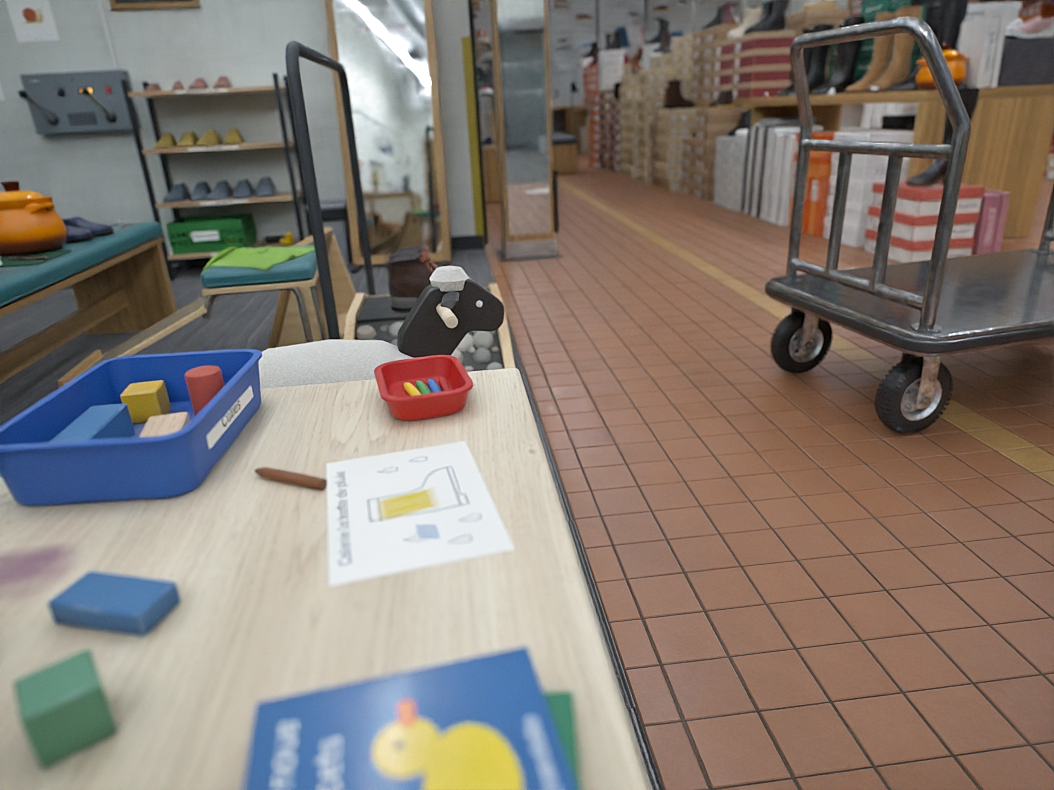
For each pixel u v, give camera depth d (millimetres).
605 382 2182
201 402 811
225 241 3877
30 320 3227
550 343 2567
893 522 1406
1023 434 1732
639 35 13365
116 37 3720
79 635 495
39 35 3677
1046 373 2087
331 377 1287
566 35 13268
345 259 4030
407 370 908
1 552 597
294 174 4075
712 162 5829
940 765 898
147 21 3709
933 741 931
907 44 4115
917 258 3429
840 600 1198
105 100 3744
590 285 3359
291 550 580
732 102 5698
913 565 1276
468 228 4304
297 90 1683
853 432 1785
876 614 1162
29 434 703
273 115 3946
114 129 3801
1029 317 1664
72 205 4002
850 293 1933
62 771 391
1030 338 1622
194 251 3877
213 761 392
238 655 469
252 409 834
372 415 833
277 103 3642
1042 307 1733
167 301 2939
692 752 932
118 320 2945
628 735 397
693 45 6779
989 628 1120
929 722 960
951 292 1897
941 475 1567
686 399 2030
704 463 1669
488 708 383
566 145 8701
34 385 2398
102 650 480
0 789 382
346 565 556
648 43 8343
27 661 473
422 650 466
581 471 1660
